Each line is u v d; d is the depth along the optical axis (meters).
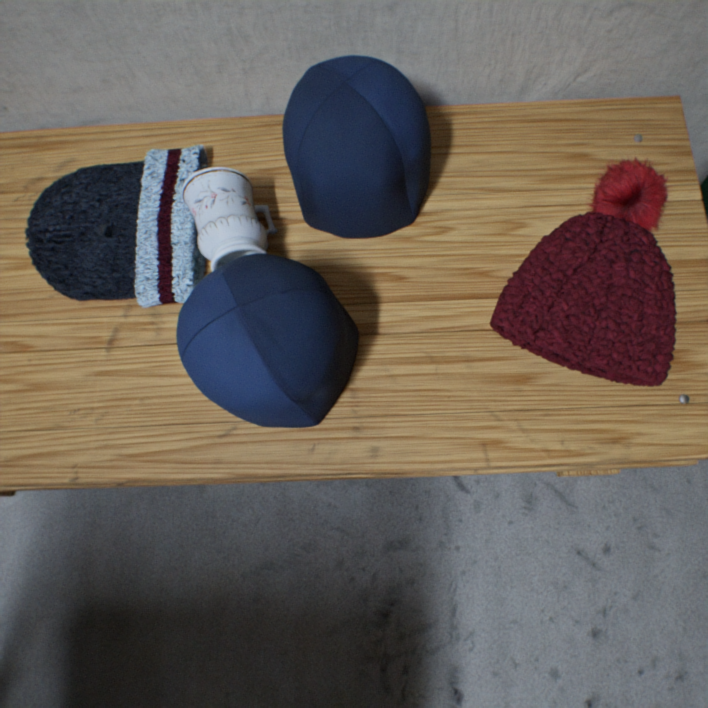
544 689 0.668
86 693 0.666
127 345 0.576
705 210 0.627
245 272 0.437
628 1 0.530
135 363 0.569
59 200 0.602
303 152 0.495
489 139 0.627
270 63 0.589
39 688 0.667
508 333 0.556
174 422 0.552
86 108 0.640
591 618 0.689
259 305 0.423
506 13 0.540
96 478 0.540
